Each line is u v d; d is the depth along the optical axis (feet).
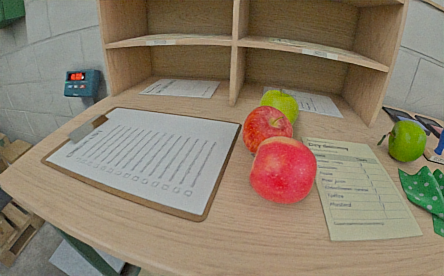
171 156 0.941
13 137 4.382
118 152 0.951
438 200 0.603
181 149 0.990
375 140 1.154
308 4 1.485
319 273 0.498
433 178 0.707
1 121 4.131
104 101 1.572
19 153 3.235
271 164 0.621
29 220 3.012
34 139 3.993
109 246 0.553
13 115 3.714
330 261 0.527
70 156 0.903
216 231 0.635
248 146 0.910
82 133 1.059
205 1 1.665
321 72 1.821
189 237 0.611
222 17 1.732
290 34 1.690
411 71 1.578
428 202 0.630
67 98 2.904
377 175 0.852
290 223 0.660
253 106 1.495
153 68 2.193
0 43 2.462
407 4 0.754
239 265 0.535
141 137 1.073
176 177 0.824
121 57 1.623
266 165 0.629
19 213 3.044
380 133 1.242
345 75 1.768
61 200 0.678
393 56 0.973
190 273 0.509
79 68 2.497
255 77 2.021
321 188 0.792
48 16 2.054
